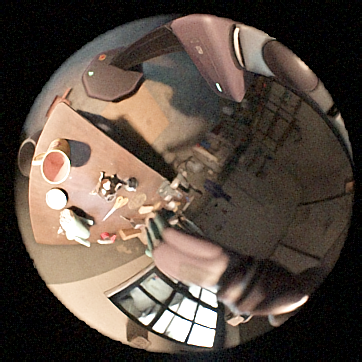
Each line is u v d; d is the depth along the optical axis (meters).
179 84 1.053
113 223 0.540
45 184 0.118
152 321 0.223
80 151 0.208
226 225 2.355
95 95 0.382
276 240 1.833
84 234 0.268
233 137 2.784
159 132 1.463
